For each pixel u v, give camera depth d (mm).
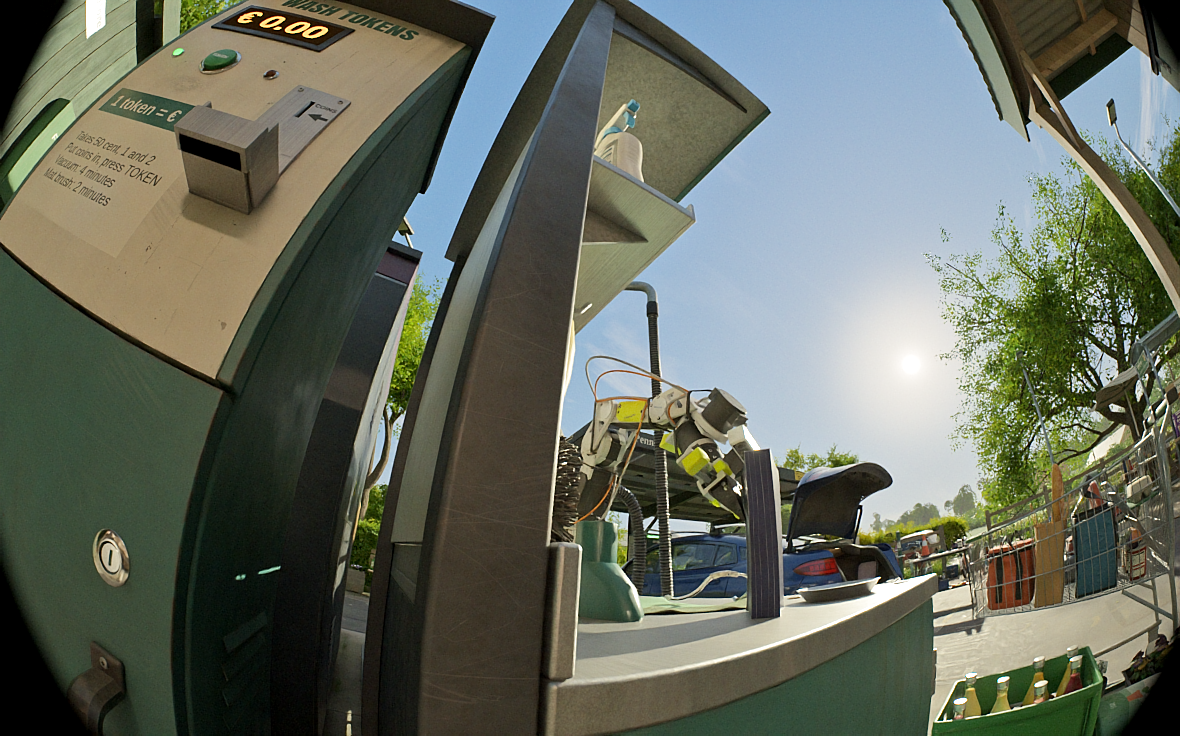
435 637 110
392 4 345
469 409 159
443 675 104
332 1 316
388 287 1408
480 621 122
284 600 758
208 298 155
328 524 951
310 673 687
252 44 223
